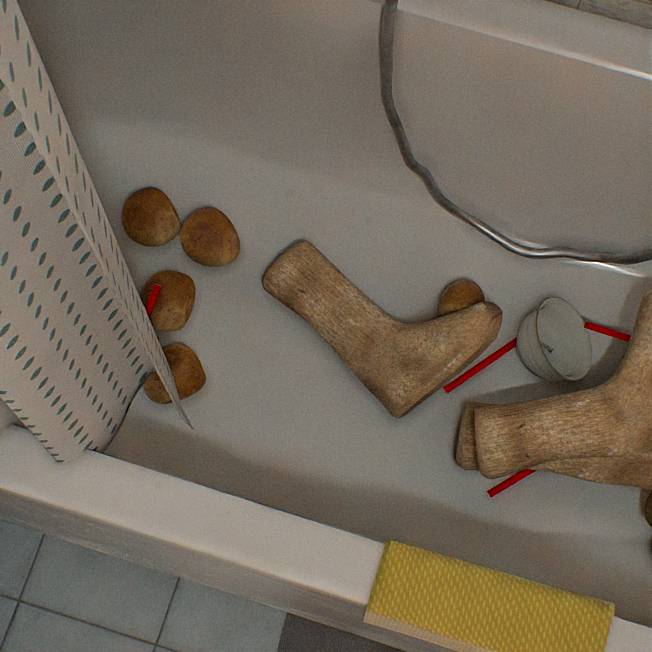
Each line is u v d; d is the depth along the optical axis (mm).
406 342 1914
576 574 1924
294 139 2041
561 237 2034
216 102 2021
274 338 2022
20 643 2032
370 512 1948
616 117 1757
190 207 2075
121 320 1436
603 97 1726
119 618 2040
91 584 2053
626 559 1932
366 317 1941
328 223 2066
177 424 1987
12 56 830
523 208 2014
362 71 1844
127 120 2091
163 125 2086
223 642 2030
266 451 1975
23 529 2076
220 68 1945
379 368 1935
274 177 2080
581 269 2039
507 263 2046
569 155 1873
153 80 2016
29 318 1187
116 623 2038
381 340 1930
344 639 2020
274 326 2027
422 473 1967
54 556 2065
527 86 1755
